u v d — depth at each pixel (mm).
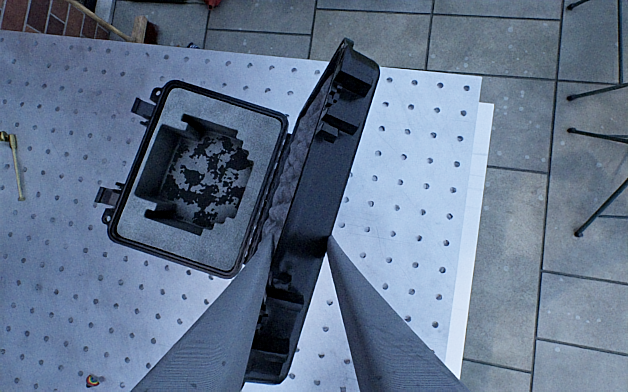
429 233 484
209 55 562
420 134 500
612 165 1140
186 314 525
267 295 124
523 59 1215
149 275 540
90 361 540
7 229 586
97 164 573
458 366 465
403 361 57
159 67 574
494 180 1189
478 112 494
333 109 133
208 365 56
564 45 1200
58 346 551
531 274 1143
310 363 491
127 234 310
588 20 1196
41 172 589
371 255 493
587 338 1101
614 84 1169
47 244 575
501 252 1163
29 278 570
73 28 1286
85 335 546
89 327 547
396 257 488
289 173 241
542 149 1177
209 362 56
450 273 475
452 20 1266
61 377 545
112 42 592
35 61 612
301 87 534
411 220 490
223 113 326
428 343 470
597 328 1100
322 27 1338
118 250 552
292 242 141
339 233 503
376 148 507
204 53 564
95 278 553
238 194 369
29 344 559
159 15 1450
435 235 483
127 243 306
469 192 485
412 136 501
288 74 539
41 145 593
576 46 1194
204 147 375
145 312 535
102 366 536
